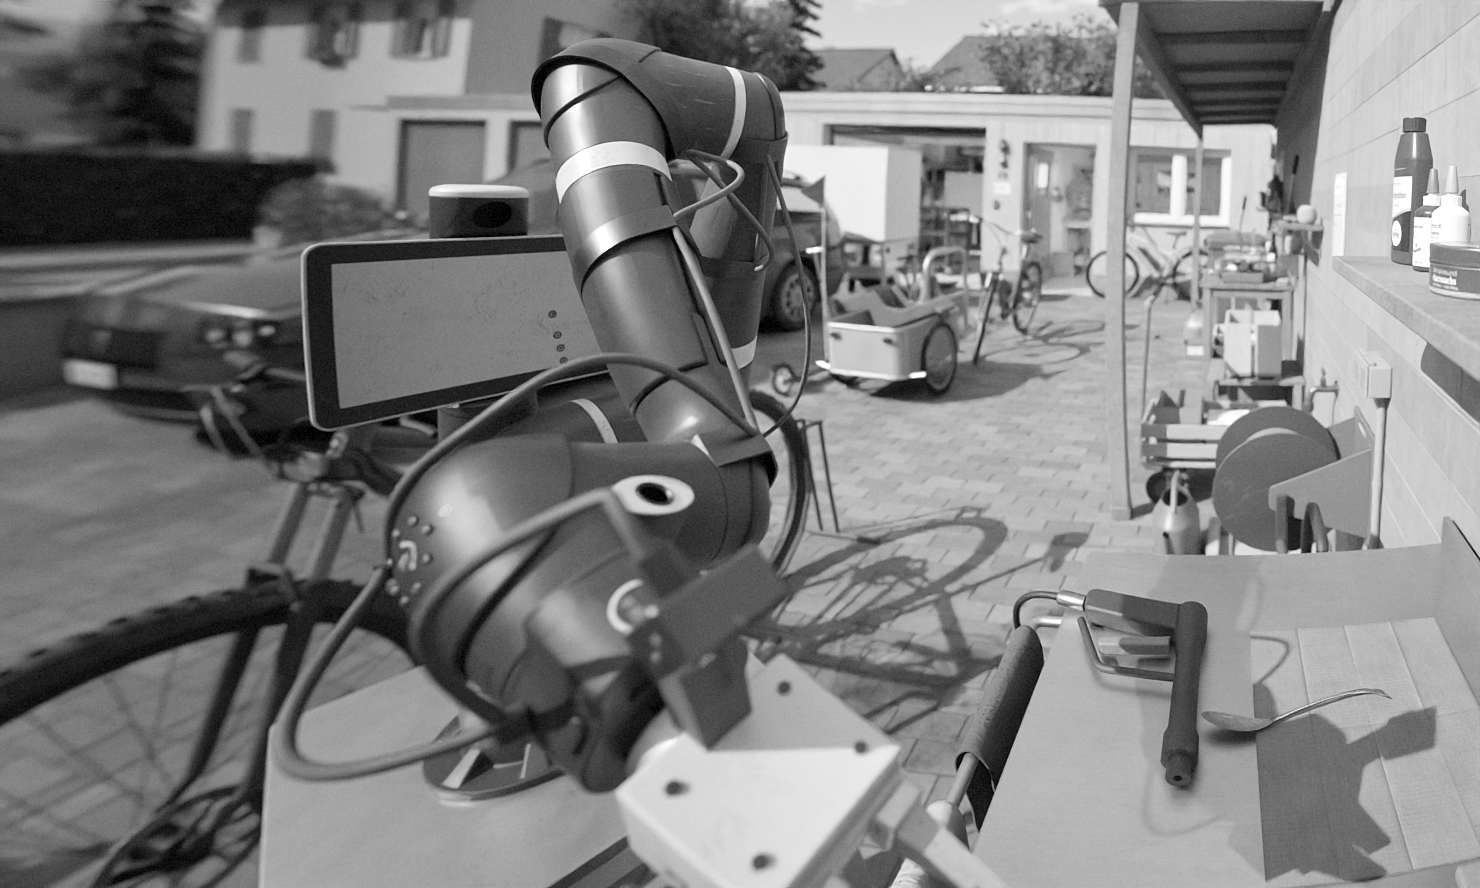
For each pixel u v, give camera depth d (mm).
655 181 320
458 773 219
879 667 1186
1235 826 364
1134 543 2108
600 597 127
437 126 5359
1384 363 1346
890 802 160
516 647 111
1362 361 1351
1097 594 638
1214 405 2813
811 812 133
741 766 131
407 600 100
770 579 143
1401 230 823
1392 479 1269
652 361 222
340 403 201
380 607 404
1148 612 616
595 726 109
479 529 121
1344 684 551
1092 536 2113
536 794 241
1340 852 342
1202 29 3013
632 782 105
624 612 129
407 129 5202
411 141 5225
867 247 6168
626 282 271
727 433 272
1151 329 5990
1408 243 810
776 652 1110
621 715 117
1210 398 2894
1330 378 2207
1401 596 729
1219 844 344
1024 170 7623
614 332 258
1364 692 526
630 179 300
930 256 4545
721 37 12645
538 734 104
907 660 1243
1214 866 324
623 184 294
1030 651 586
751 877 106
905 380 3556
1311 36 2889
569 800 250
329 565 348
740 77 453
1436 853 341
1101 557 764
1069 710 469
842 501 1960
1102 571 730
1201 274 7610
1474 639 634
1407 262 810
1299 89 4022
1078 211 10233
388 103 4994
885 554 1701
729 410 269
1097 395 3834
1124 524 2248
